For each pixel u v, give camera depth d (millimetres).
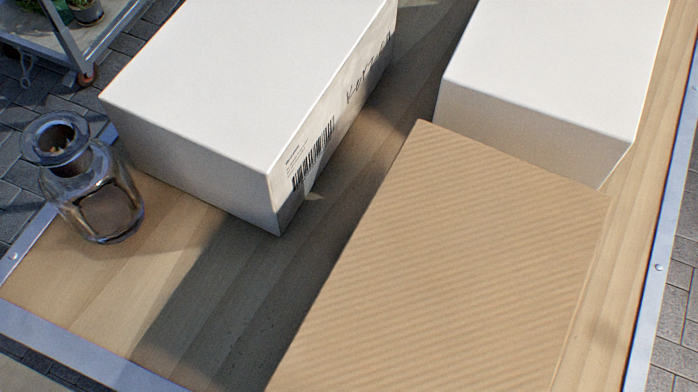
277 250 536
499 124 510
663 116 617
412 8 688
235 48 504
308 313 392
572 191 440
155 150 510
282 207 508
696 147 2530
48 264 526
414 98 624
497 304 396
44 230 542
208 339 496
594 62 503
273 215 503
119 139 593
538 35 517
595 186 524
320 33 514
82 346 489
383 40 580
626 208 563
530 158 530
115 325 500
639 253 540
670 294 2203
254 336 497
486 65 499
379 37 563
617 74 496
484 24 522
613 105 480
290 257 533
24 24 2543
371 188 569
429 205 433
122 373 478
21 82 2567
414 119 610
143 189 565
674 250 2291
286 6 530
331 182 572
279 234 534
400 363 376
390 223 425
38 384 606
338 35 513
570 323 391
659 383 2045
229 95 479
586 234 423
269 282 521
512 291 401
